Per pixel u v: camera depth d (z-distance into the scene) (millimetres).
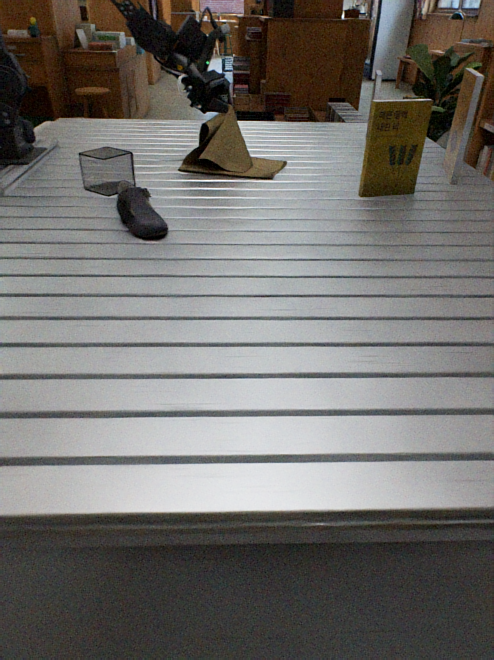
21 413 486
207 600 808
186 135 1518
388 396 516
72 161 1245
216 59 11222
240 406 498
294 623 781
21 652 738
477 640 766
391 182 1055
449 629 779
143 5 6960
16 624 771
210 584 831
